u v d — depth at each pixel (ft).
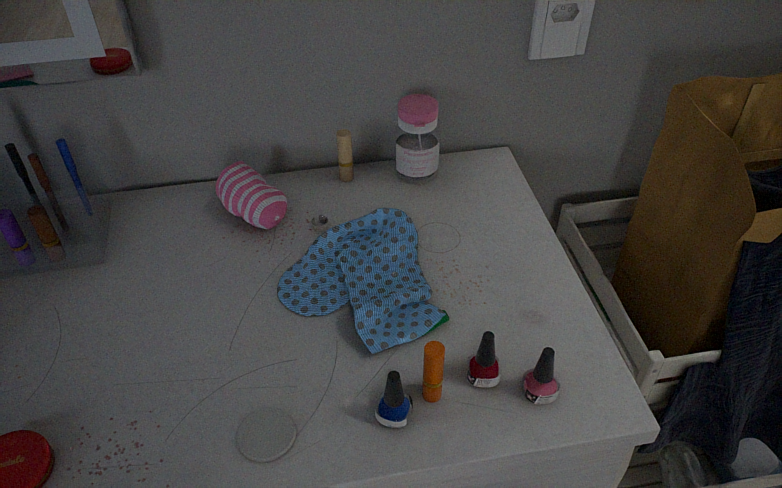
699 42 2.944
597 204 3.359
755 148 2.996
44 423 2.065
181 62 2.580
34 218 2.406
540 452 1.994
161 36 2.497
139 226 2.725
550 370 2.017
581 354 2.234
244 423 2.038
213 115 2.760
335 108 2.841
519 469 2.132
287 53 2.633
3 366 2.224
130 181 2.906
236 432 2.035
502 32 2.739
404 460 1.962
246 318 2.363
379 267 2.470
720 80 2.711
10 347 2.281
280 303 2.413
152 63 2.562
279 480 1.922
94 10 2.294
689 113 2.653
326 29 2.594
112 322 2.357
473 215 2.751
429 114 2.684
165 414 2.084
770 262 2.456
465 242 2.635
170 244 2.645
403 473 1.935
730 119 2.858
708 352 2.677
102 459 1.975
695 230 2.758
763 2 2.864
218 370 2.202
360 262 2.491
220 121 2.785
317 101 2.803
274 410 2.070
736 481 3.642
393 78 2.793
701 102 2.777
